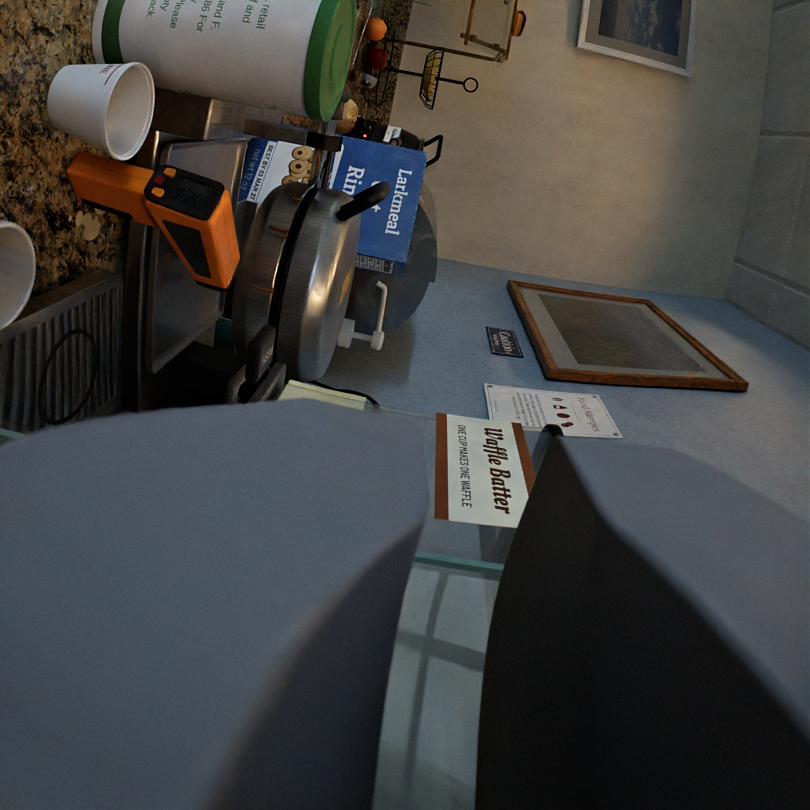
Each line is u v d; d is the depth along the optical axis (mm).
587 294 1957
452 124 2289
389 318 1035
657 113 2225
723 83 2195
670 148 2225
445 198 2300
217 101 501
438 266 2159
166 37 391
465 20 2273
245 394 594
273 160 878
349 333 915
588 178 2256
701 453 855
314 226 537
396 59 2268
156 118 492
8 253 311
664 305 2019
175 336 594
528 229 2280
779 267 1819
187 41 390
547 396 1090
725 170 2206
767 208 2005
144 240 499
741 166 2199
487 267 2284
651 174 2235
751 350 1500
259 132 593
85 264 444
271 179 858
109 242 488
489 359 1285
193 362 598
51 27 341
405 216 837
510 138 2275
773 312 1789
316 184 601
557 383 1176
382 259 801
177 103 490
